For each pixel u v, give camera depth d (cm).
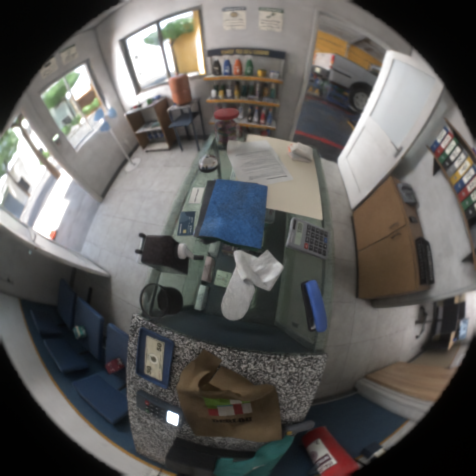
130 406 20.2
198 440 16.8
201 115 162.0
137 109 123.0
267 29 43.5
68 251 102.5
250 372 29.7
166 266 28.3
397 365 60.0
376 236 99.2
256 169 54.0
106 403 24.0
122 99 120.8
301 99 117.4
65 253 85.6
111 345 63.8
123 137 169.5
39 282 57.6
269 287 37.4
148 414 20.1
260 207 47.0
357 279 121.6
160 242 28.6
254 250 42.3
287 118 149.3
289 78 97.2
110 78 75.8
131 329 33.2
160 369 28.7
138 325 33.9
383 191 89.4
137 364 28.1
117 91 103.6
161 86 119.5
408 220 60.0
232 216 45.8
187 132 191.0
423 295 44.4
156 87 119.5
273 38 53.5
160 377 27.6
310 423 17.4
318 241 41.6
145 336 32.6
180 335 33.8
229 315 35.8
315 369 28.5
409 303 58.8
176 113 162.3
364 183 126.5
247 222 45.0
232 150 58.5
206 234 42.1
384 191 88.0
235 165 55.0
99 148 131.2
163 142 199.0
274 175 52.9
